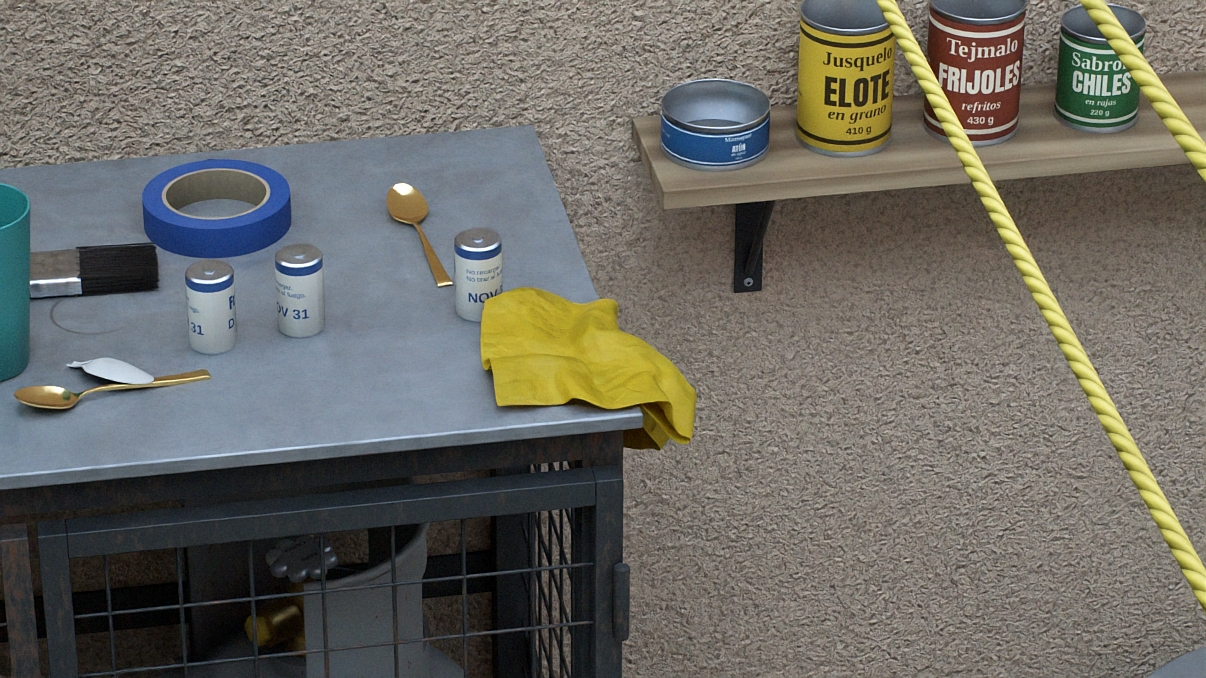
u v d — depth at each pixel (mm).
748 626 3114
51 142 2758
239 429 2427
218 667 2800
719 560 3073
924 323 2991
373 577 2663
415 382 2481
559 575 2774
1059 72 2819
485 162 2770
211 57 2747
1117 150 2790
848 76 2743
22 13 2700
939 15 2758
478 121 2818
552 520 2792
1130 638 3200
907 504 3081
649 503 3030
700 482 3029
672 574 3071
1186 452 3108
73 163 2768
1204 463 3118
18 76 2725
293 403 2457
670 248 2909
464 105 2809
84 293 2585
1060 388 3050
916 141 2803
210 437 2418
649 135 2811
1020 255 1139
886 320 2982
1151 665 3220
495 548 2987
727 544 3066
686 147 2755
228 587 2847
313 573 2732
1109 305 3017
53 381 2482
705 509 3044
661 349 2955
